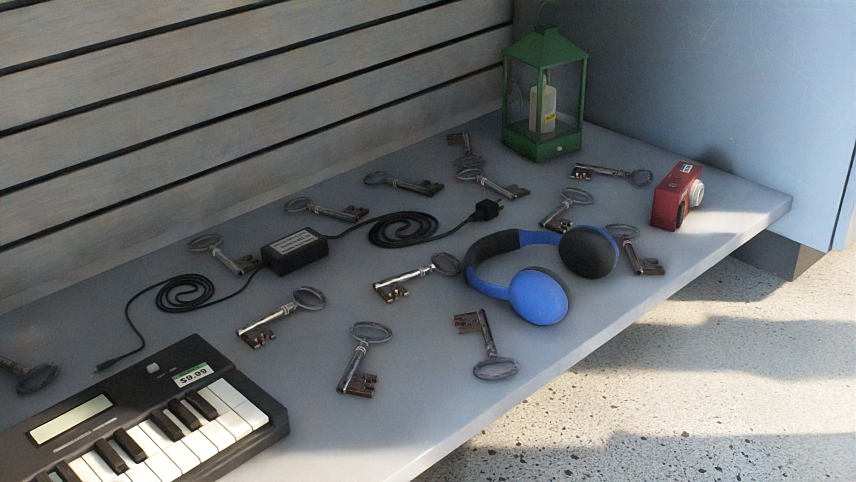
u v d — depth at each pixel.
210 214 1.320
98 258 1.214
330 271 1.165
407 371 0.982
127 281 1.158
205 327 1.064
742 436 1.102
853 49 1.155
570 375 1.215
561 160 1.434
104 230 1.204
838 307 1.333
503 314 1.070
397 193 1.351
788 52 1.227
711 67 1.332
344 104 1.420
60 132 1.106
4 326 1.077
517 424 1.134
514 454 1.088
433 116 1.578
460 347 1.016
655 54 1.401
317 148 1.416
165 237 1.301
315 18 1.315
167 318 1.082
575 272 1.135
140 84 1.158
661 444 1.095
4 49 1.019
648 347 1.264
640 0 1.383
